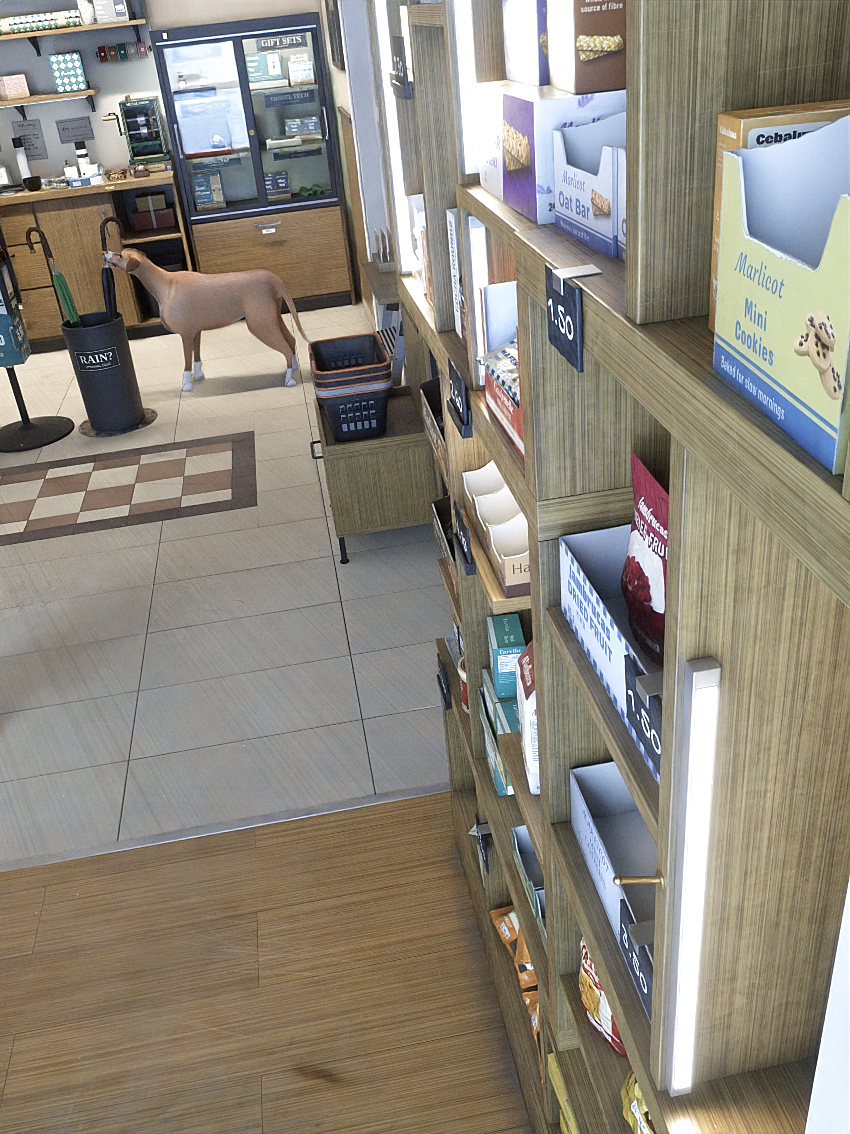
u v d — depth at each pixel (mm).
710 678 581
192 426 4711
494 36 949
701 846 646
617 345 587
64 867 2320
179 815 2436
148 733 2725
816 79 510
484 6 936
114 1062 1871
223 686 2881
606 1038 1091
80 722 2797
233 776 2541
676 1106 785
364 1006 1925
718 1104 783
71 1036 1928
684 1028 738
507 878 1481
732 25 491
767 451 417
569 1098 1256
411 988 1950
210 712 2781
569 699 983
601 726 789
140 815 2449
